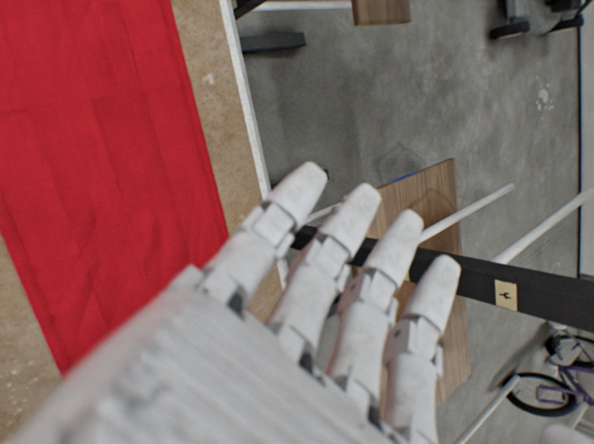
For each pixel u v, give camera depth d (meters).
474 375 2.291
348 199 0.135
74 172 0.307
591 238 2.993
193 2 0.348
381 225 0.789
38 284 0.300
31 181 0.290
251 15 1.186
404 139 1.672
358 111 1.494
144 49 0.327
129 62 0.321
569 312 0.396
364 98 1.506
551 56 2.442
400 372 0.110
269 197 0.118
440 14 1.727
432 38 1.711
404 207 0.825
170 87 0.343
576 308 0.389
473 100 1.956
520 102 2.255
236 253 0.096
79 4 0.294
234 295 0.086
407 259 0.135
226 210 0.391
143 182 0.339
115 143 0.322
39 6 0.279
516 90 2.211
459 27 1.822
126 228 0.335
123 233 0.334
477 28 1.912
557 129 2.610
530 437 2.973
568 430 0.094
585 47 2.641
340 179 1.478
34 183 0.292
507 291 0.445
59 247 0.306
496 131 2.124
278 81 1.270
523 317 2.612
